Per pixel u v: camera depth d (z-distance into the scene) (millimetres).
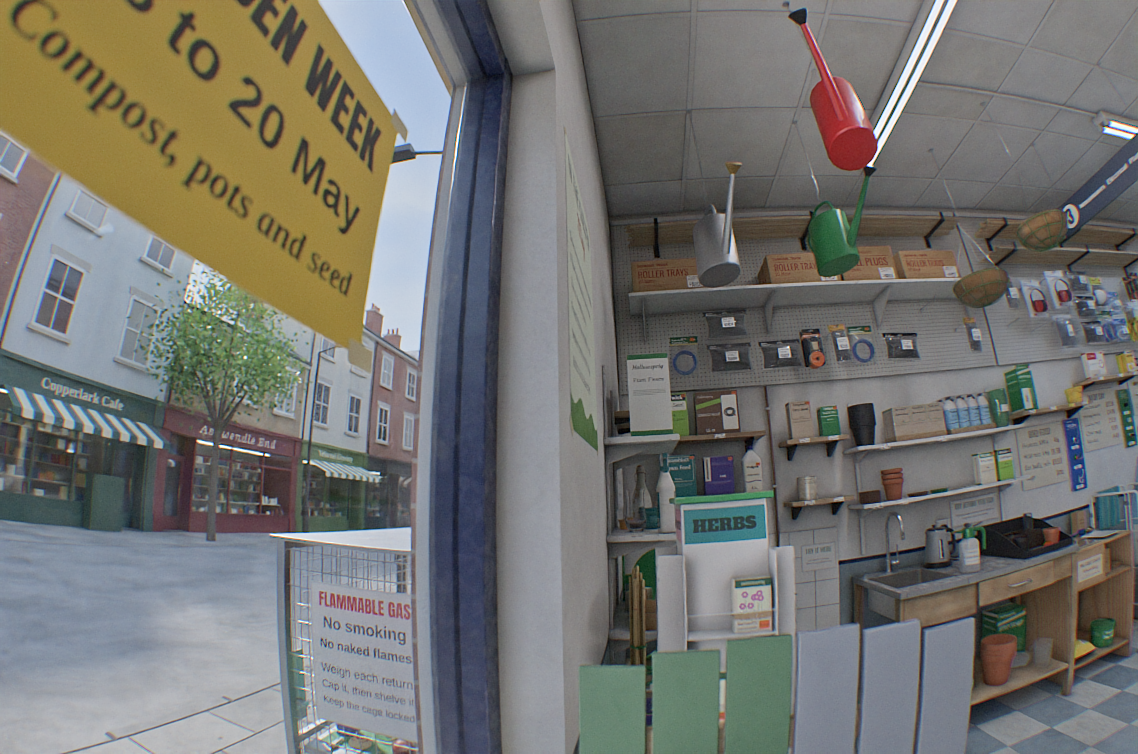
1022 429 2278
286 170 331
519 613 662
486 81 913
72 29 128
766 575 883
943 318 2579
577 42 1695
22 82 109
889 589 1828
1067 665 1367
